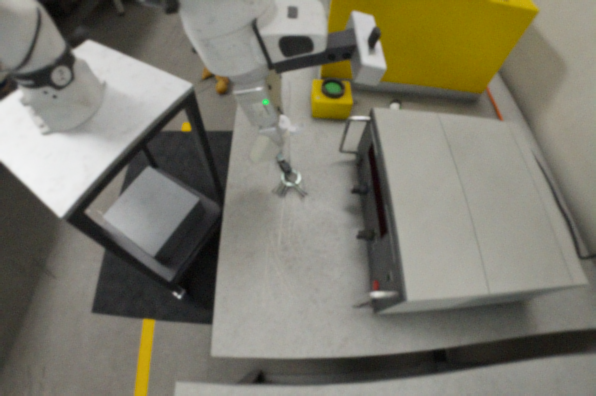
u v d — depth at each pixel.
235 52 0.245
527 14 0.466
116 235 1.059
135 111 0.564
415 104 0.660
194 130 0.717
